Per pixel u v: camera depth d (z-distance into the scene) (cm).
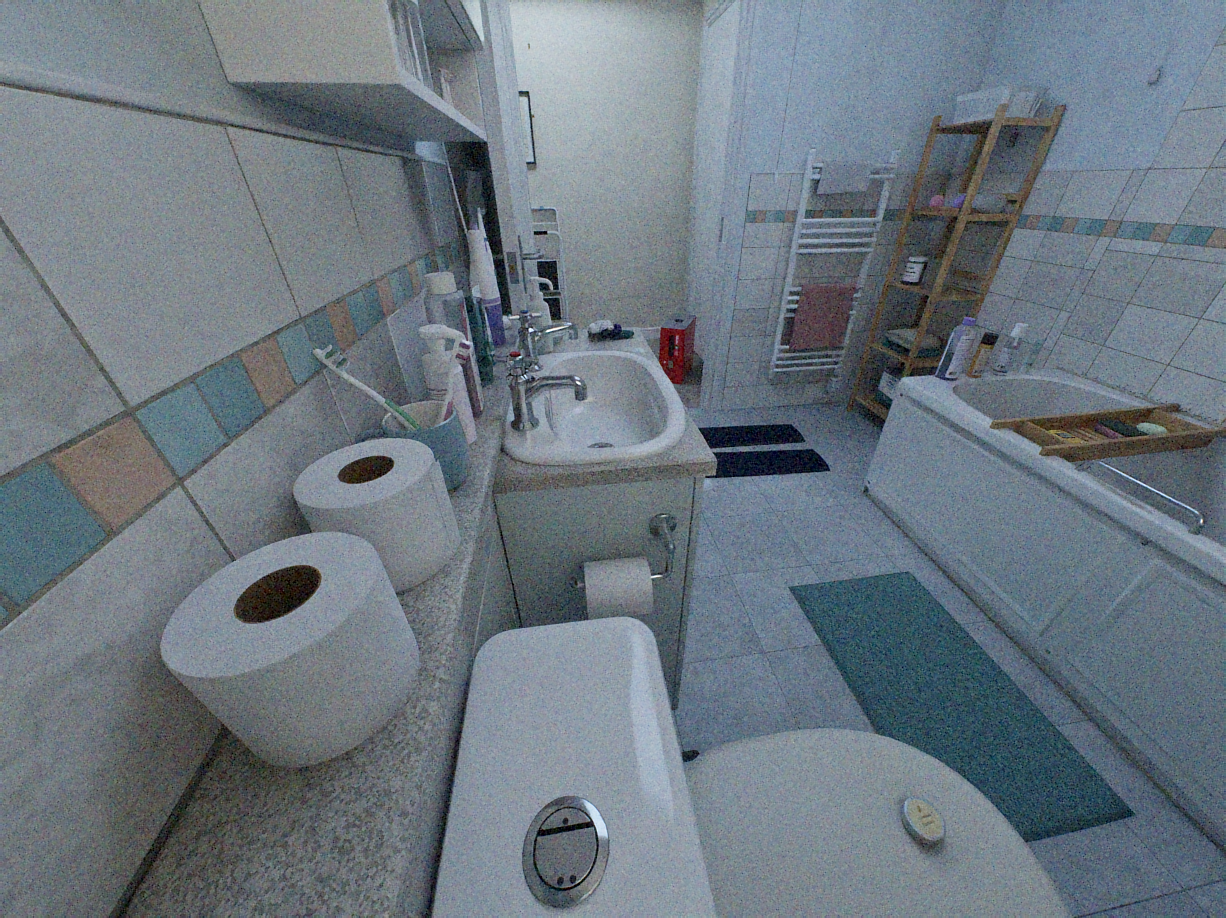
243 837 23.8
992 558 131.3
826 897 50.4
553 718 36.5
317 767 26.8
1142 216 141.1
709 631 132.7
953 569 145.8
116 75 25.5
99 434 22.5
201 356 29.2
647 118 301.0
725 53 247.1
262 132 37.4
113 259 23.9
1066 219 162.7
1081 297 160.0
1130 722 100.1
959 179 204.6
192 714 26.4
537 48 273.7
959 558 142.7
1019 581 123.6
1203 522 87.6
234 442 31.6
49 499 20.1
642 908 26.8
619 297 363.6
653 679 39.6
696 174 310.3
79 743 20.4
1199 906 80.8
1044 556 116.3
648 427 93.8
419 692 30.7
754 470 205.9
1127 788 97.1
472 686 39.3
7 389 18.9
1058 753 102.4
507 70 124.1
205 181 30.7
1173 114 132.4
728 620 136.0
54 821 19.2
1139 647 97.3
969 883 51.3
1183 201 131.4
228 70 34.1
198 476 28.3
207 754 27.3
